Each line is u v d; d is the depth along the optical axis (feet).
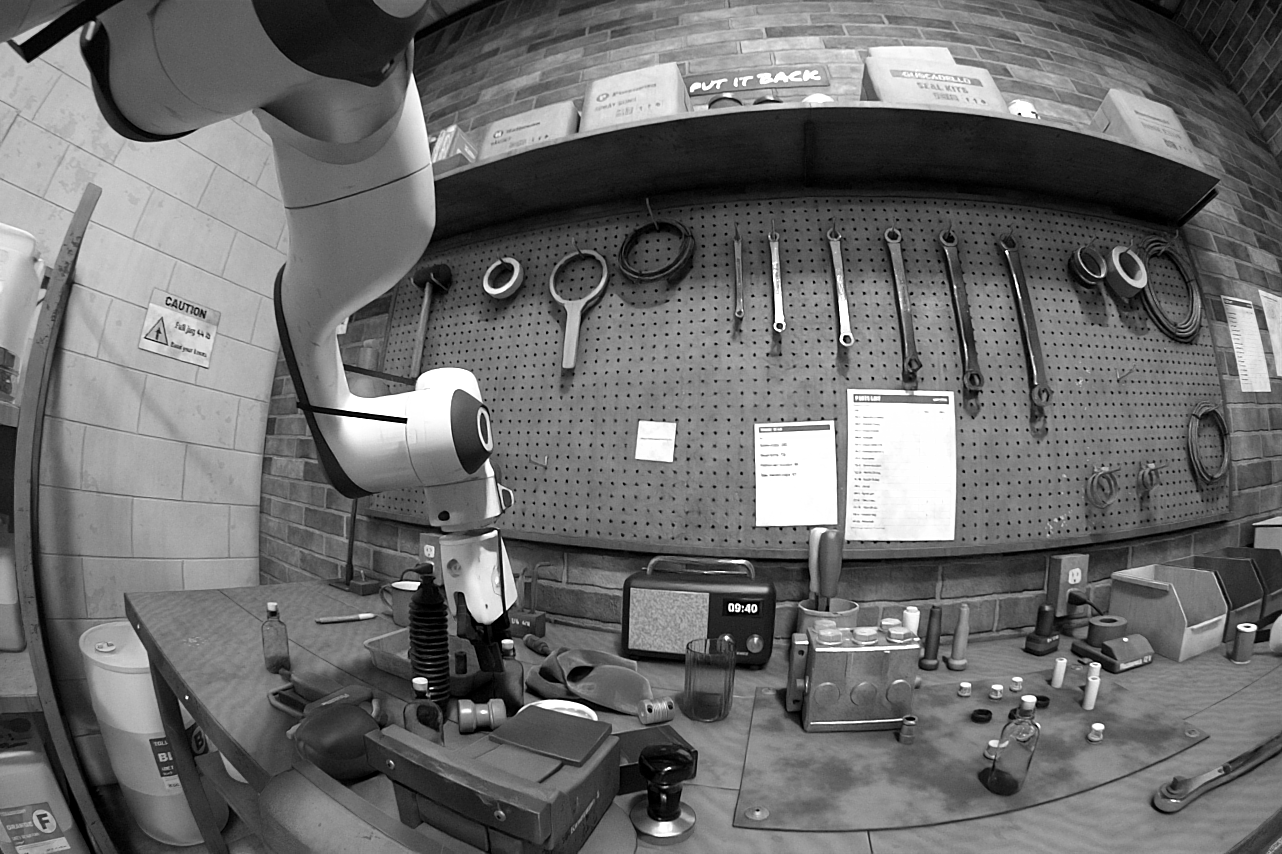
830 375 2.650
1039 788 0.711
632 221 3.231
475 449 1.334
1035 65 2.495
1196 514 1.599
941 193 2.582
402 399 1.283
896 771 1.062
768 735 1.443
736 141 2.636
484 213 3.532
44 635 1.106
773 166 2.852
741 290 2.815
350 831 0.371
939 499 2.327
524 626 2.556
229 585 3.665
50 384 1.609
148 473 2.797
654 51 3.668
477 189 3.183
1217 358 1.628
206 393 3.576
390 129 0.636
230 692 1.066
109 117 0.252
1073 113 2.341
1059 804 0.606
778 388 2.730
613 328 3.115
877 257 2.672
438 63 4.847
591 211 3.459
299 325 0.870
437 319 3.624
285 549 3.985
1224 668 0.650
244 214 3.792
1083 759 0.734
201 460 3.496
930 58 2.181
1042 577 2.088
